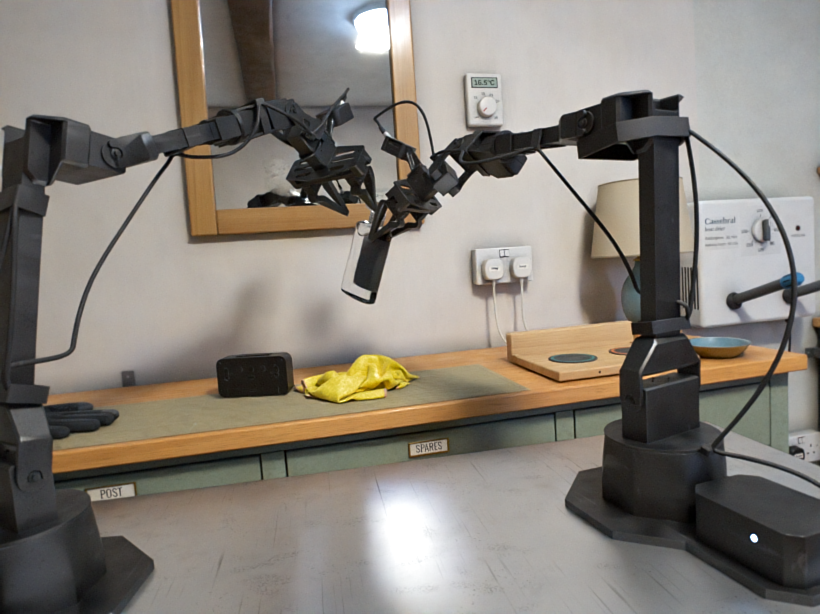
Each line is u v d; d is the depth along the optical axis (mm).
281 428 825
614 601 456
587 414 973
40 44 1127
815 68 1592
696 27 1490
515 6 1365
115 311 1191
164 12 1179
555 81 1401
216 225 1207
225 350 1249
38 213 505
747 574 464
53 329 1164
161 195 1199
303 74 1243
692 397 618
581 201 678
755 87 1546
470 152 842
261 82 1223
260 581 521
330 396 927
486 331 1395
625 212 1252
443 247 1356
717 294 1441
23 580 455
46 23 1127
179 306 1221
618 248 652
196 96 1180
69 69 1143
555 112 1406
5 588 447
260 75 1222
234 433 809
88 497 538
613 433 625
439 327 1365
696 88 1500
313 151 838
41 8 1124
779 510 478
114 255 1184
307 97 1248
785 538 439
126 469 801
